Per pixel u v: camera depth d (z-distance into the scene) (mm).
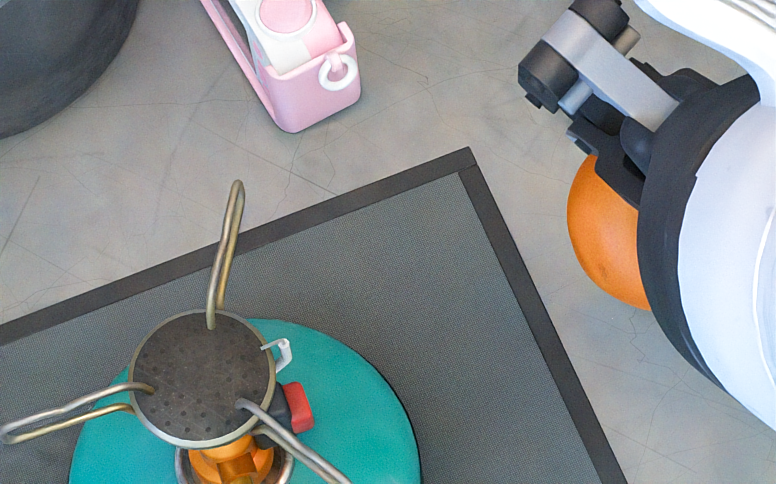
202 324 550
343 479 520
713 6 381
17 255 732
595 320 709
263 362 546
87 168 744
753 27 382
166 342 548
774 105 390
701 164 408
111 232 733
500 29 757
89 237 733
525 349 704
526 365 701
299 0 701
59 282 726
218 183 739
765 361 358
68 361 711
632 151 462
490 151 738
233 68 757
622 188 493
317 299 715
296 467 607
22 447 700
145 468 612
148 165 743
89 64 742
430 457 690
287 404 577
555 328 709
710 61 747
